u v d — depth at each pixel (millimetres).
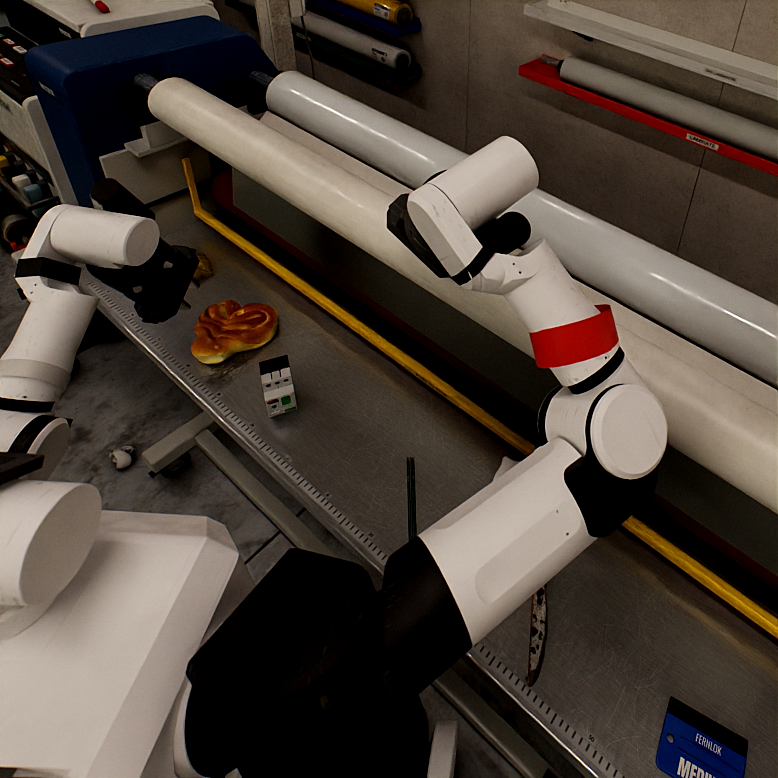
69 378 744
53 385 719
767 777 730
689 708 771
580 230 1006
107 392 2016
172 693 397
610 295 984
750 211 2414
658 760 726
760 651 840
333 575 442
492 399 1143
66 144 1252
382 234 881
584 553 922
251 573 1622
